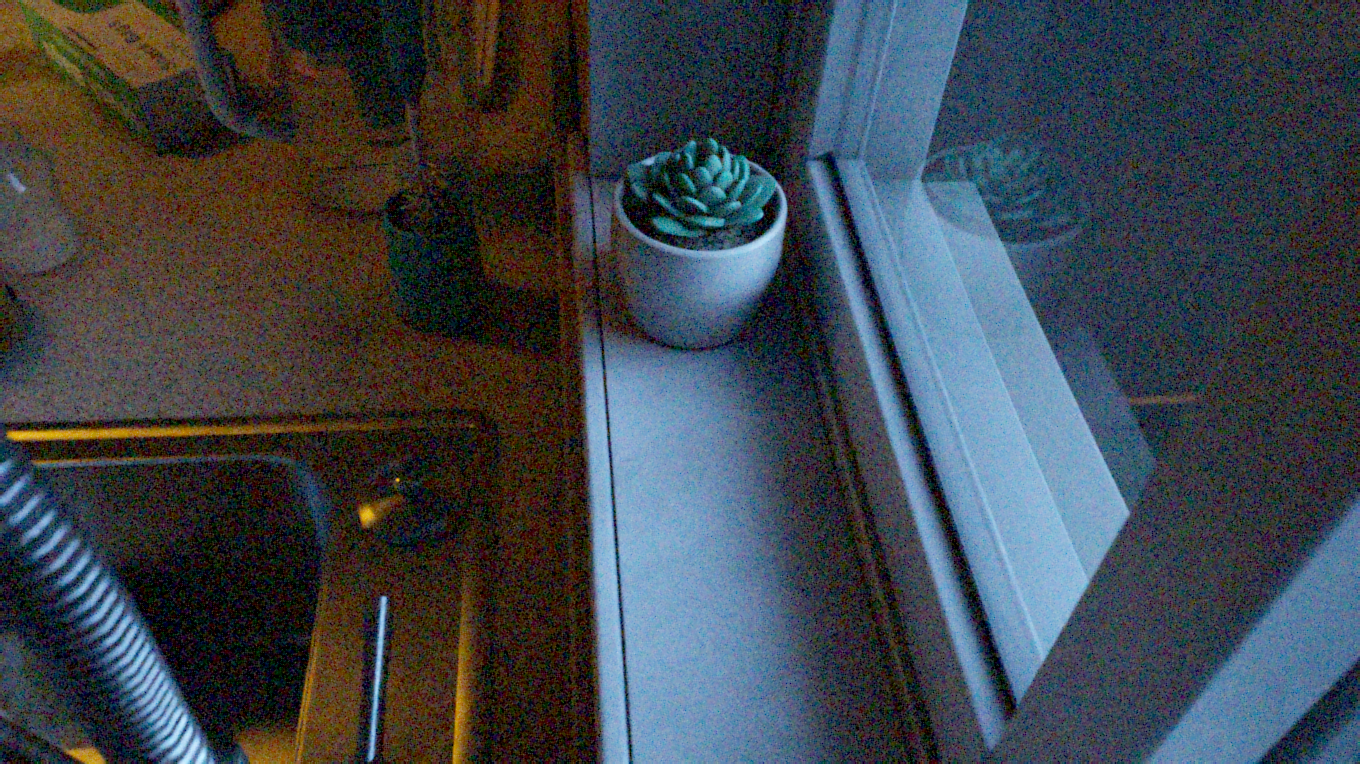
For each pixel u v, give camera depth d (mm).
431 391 765
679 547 458
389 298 828
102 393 748
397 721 596
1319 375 188
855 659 427
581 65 729
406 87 687
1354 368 180
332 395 758
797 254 575
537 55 1074
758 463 491
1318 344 188
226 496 735
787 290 573
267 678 821
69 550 199
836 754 400
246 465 717
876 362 458
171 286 823
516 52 1075
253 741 788
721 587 445
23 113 959
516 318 820
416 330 806
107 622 210
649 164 532
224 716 799
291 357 780
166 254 847
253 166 928
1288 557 198
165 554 768
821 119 540
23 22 1057
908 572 408
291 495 737
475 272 790
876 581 438
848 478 474
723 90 599
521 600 654
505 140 975
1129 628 252
